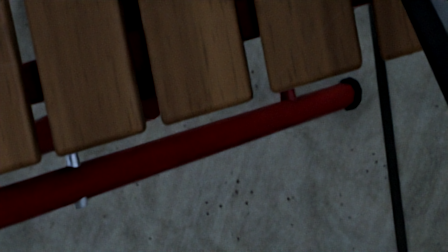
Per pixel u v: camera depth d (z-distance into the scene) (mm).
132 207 976
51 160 976
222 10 490
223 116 961
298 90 954
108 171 650
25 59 967
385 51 487
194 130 737
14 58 500
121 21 495
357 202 962
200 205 971
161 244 978
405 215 961
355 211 963
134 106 498
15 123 502
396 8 485
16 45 504
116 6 494
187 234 975
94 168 641
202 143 735
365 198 961
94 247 982
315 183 962
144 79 529
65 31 496
